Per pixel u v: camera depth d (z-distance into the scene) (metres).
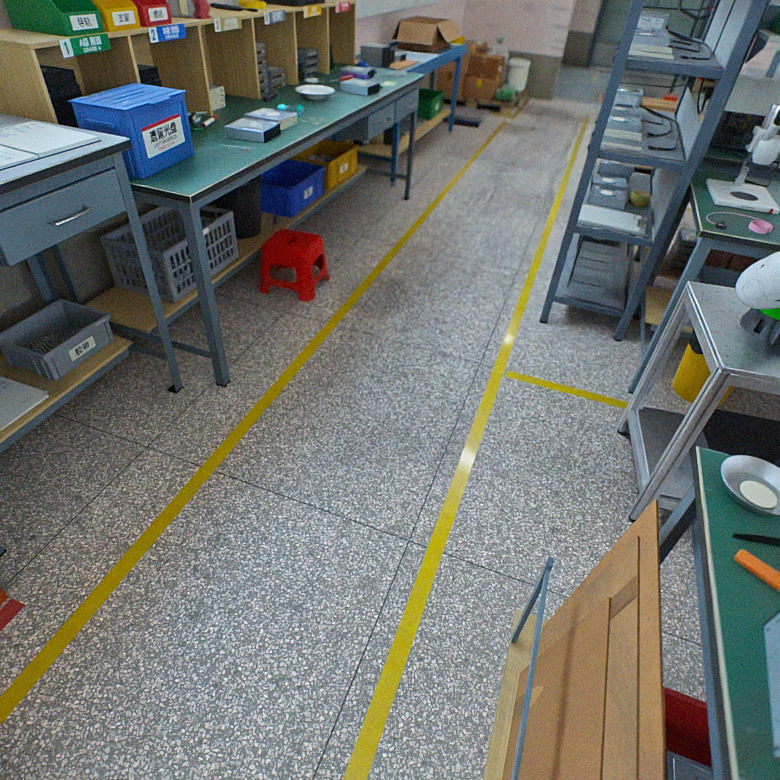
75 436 1.894
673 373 2.400
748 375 1.313
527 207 3.859
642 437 1.847
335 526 1.669
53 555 1.537
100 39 1.699
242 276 2.842
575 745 0.920
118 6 1.832
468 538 1.664
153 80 2.013
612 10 8.507
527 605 1.290
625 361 2.450
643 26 2.436
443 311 2.691
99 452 1.844
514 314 2.707
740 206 1.937
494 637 1.429
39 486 1.719
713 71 1.846
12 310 2.016
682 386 2.246
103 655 1.336
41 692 1.264
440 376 2.283
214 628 1.404
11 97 1.634
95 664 1.318
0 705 1.237
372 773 1.180
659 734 0.718
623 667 0.880
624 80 8.185
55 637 1.361
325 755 1.200
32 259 1.948
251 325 2.494
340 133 2.836
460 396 2.189
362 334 2.491
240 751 1.197
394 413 2.086
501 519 1.727
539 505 1.780
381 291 2.808
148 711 1.247
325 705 1.279
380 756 1.205
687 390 2.228
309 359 2.320
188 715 1.245
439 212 3.688
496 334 2.558
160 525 1.633
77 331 2.034
